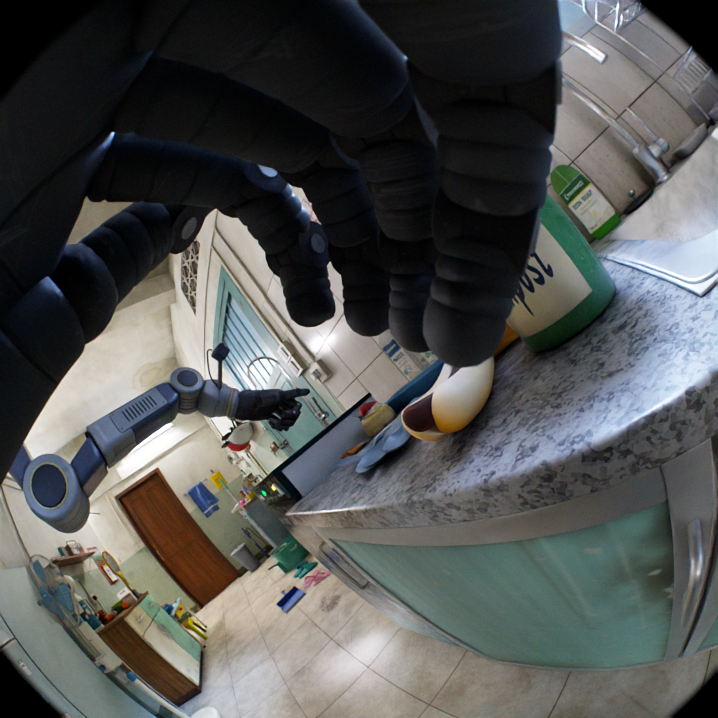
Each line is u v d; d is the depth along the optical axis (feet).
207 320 6.127
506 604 0.651
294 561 7.340
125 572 6.293
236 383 6.526
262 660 2.956
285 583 6.392
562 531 0.383
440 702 1.125
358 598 3.945
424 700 1.231
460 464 0.529
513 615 0.664
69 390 6.070
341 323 3.179
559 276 0.516
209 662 3.160
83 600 1.815
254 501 8.828
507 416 0.545
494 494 0.391
